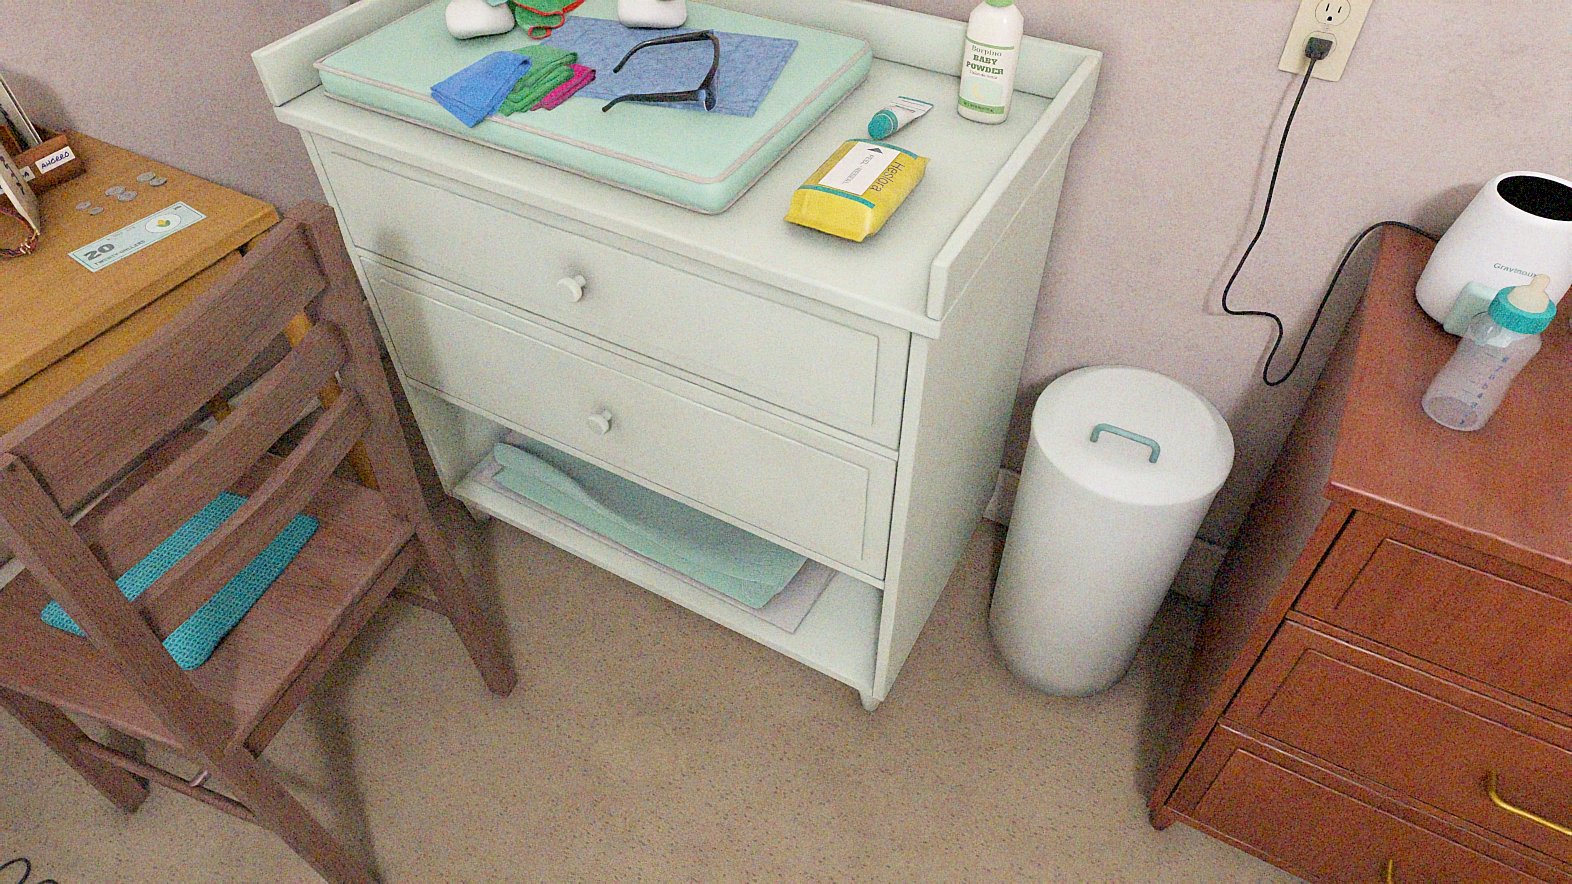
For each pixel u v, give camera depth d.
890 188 1.055
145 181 1.386
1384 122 1.139
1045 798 1.528
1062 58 1.234
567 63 1.201
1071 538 1.369
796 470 1.250
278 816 1.205
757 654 1.709
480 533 1.897
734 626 1.625
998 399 1.513
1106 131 1.309
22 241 1.286
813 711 1.632
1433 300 1.044
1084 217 1.407
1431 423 0.945
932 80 1.316
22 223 1.238
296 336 1.468
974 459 1.509
